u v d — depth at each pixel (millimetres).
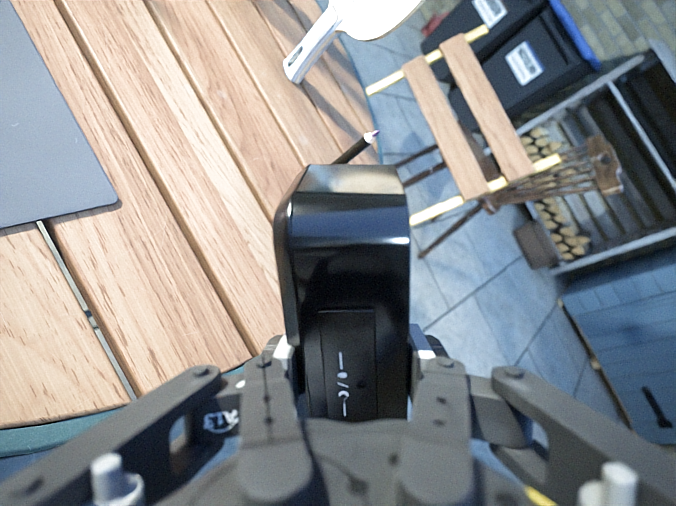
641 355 2634
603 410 2642
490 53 3152
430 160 2483
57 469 74
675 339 2498
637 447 77
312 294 121
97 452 78
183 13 398
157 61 347
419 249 1929
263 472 62
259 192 364
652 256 2871
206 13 423
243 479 60
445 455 65
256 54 453
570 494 84
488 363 1903
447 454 65
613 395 2897
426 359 123
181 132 332
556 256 2930
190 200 309
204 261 300
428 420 79
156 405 96
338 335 126
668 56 2556
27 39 273
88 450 79
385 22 375
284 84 465
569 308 2878
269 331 306
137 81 323
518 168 874
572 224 3098
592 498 73
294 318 127
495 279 2376
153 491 90
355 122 542
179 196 304
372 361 129
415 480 59
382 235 113
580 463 81
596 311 2769
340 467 74
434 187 2349
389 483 70
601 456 76
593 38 3031
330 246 115
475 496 66
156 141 311
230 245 316
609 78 2624
